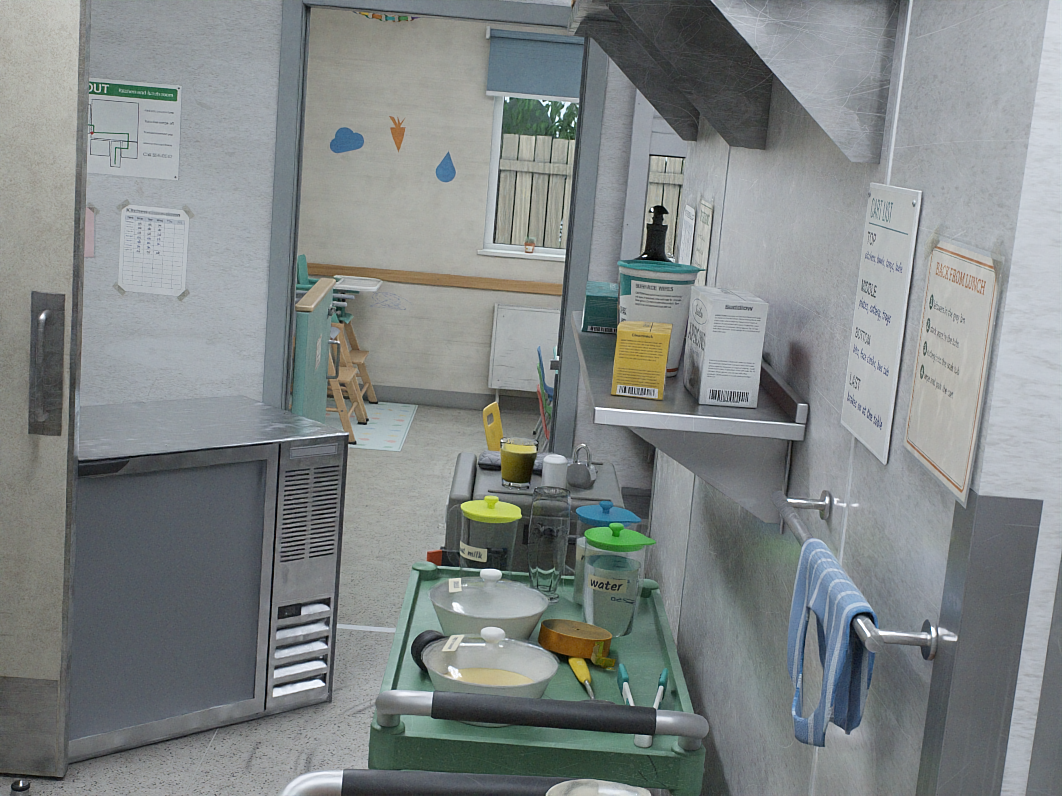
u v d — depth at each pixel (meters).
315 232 8.926
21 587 3.729
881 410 1.450
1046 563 1.165
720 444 1.911
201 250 4.830
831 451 1.679
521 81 8.709
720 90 2.303
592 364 2.134
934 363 1.289
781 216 2.124
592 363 2.143
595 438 4.948
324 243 8.938
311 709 4.402
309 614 4.345
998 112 1.184
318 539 4.316
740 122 2.311
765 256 2.233
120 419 4.240
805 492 1.802
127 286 4.848
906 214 1.418
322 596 4.365
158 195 4.798
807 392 1.839
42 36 3.492
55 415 3.650
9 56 3.500
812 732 1.367
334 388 7.863
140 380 4.905
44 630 3.750
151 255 4.828
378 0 4.682
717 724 2.324
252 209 4.808
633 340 1.888
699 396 1.889
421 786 1.716
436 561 3.124
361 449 7.789
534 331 8.915
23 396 3.643
